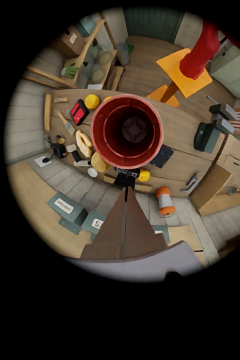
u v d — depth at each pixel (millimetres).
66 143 320
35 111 204
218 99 878
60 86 293
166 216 269
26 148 182
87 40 182
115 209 58
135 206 61
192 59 195
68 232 86
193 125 266
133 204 65
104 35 319
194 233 171
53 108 254
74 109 241
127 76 885
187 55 207
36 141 256
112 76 753
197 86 328
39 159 247
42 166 230
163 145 275
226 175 229
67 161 362
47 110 238
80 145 281
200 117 1022
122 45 532
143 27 423
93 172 338
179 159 316
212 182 296
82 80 491
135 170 232
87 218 112
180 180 359
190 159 314
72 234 88
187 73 289
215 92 845
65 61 223
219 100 880
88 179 356
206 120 1027
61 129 294
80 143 279
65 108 257
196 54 160
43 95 220
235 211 233
